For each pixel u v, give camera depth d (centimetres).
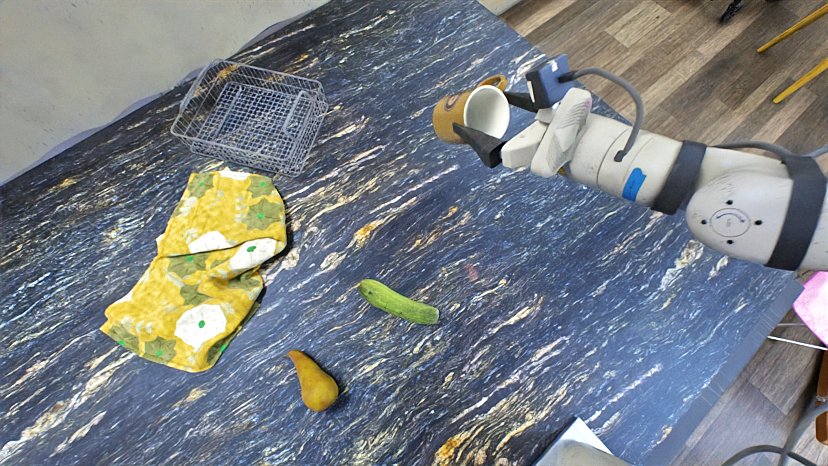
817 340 149.1
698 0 216.6
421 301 71.7
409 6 99.6
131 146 82.9
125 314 67.8
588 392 66.5
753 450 37.4
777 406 140.2
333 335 69.2
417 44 94.9
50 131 79.8
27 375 65.9
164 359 66.8
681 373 67.9
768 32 208.5
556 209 79.1
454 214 78.3
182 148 82.9
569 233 77.2
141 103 101.6
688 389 66.9
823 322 99.0
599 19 209.9
